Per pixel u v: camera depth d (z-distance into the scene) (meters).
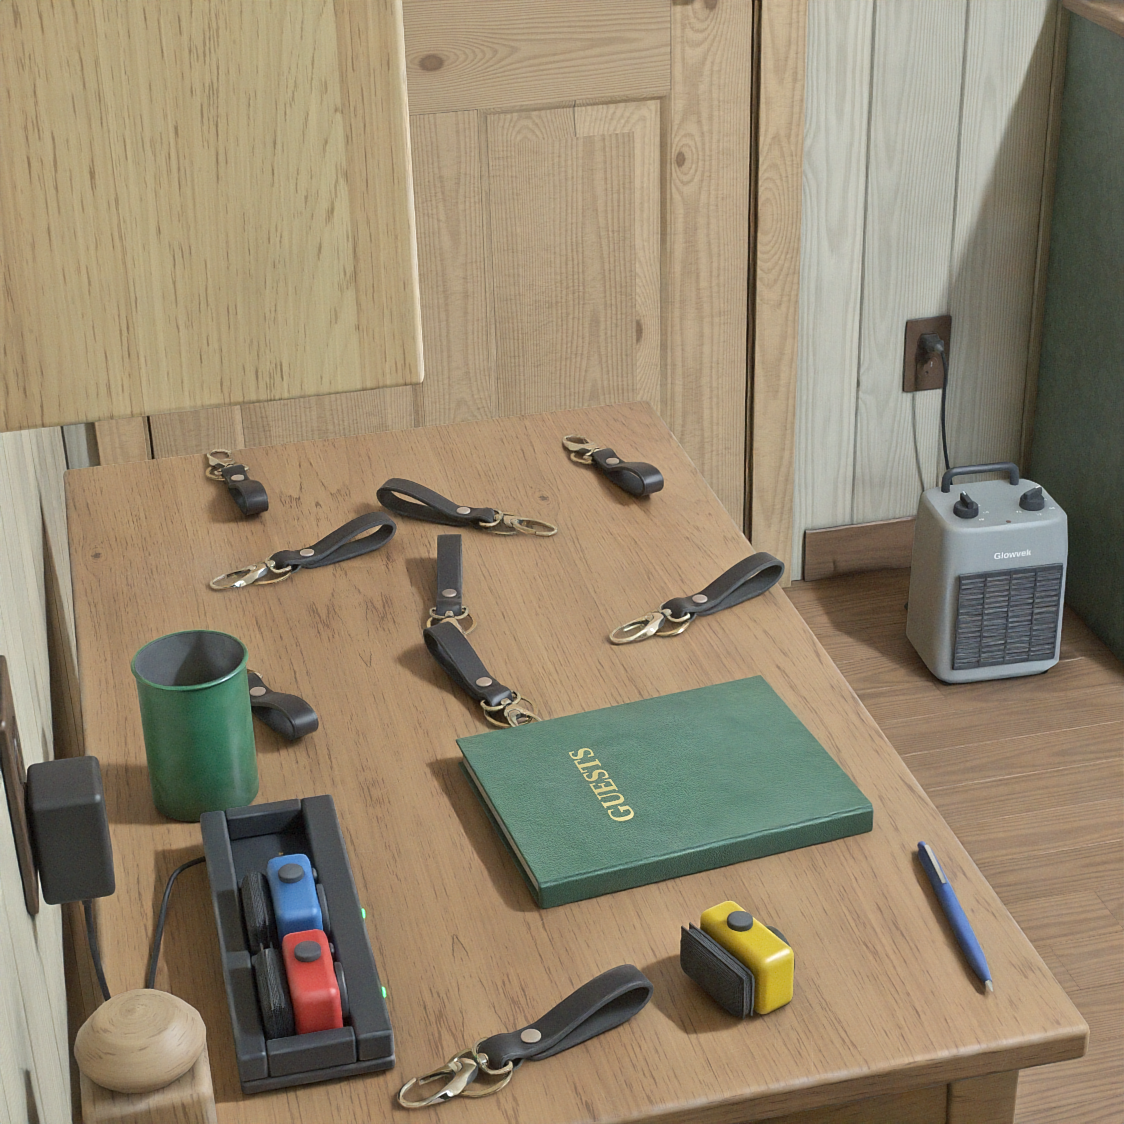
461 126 2.771
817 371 3.064
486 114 2.780
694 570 1.671
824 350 3.051
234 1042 1.158
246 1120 1.133
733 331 3.002
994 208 3.012
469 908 1.292
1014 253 3.052
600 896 1.300
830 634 3.071
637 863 1.299
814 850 1.337
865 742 1.446
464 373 2.933
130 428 2.837
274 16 0.852
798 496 3.153
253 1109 1.140
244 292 0.902
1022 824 2.641
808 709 1.485
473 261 2.861
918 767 2.760
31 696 1.338
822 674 1.526
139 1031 0.888
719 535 1.724
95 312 0.890
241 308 0.905
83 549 1.729
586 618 1.607
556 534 1.732
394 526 1.707
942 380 3.114
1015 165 2.989
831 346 3.051
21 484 1.574
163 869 1.336
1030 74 2.931
